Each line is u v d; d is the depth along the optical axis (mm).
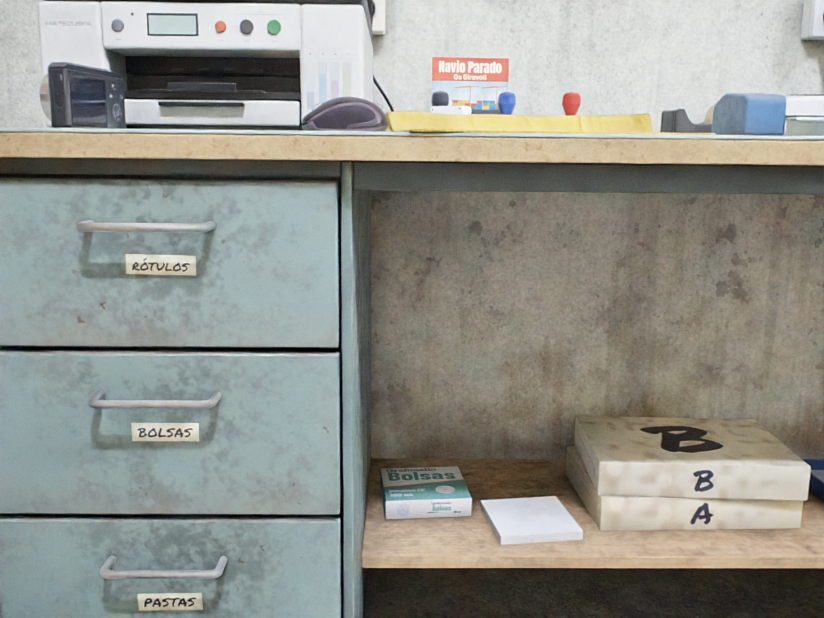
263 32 933
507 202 1397
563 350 1449
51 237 800
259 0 930
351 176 809
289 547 867
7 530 858
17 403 832
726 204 1404
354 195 856
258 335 822
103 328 818
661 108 1371
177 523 860
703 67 1360
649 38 1349
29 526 858
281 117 950
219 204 797
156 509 856
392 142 768
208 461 847
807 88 1369
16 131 761
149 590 874
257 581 874
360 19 933
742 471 1148
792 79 1366
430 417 1469
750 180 825
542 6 1337
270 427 841
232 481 852
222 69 1017
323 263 809
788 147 775
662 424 1318
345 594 895
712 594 1342
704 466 1148
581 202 1399
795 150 776
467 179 820
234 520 862
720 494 1155
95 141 764
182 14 927
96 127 848
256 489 854
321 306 818
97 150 765
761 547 1122
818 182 827
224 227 801
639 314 1439
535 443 1482
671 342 1449
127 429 839
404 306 1429
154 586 873
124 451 843
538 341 1445
